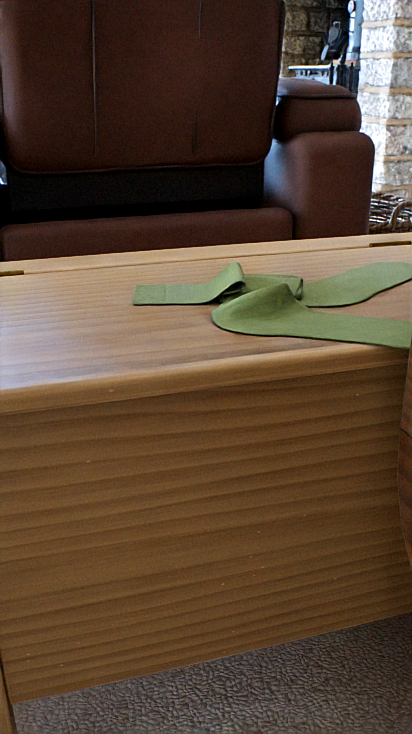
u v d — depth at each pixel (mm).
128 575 588
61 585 572
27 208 1271
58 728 734
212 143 1276
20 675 597
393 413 604
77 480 538
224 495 585
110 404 522
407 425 532
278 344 542
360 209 1356
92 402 487
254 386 552
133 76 1172
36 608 574
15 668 593
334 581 663
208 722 742
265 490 596
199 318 598
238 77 1214
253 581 632
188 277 716
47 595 572
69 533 555
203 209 1479
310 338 554
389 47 3060
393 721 740
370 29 3199
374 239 873
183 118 1234
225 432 561
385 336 551
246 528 606
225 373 508
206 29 1156
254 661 821
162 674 803
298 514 617
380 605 696
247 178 1370
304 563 642
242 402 555
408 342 543
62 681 613
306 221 1336
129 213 1443
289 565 638
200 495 578
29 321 593
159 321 592
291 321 583
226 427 559
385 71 3118
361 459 613
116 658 621
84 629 597
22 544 546
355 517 638
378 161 3286
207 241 1289
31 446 516
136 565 587
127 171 1287
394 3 2977
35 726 736
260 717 747
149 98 1198
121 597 595
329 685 787
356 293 655
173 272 733
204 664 817
